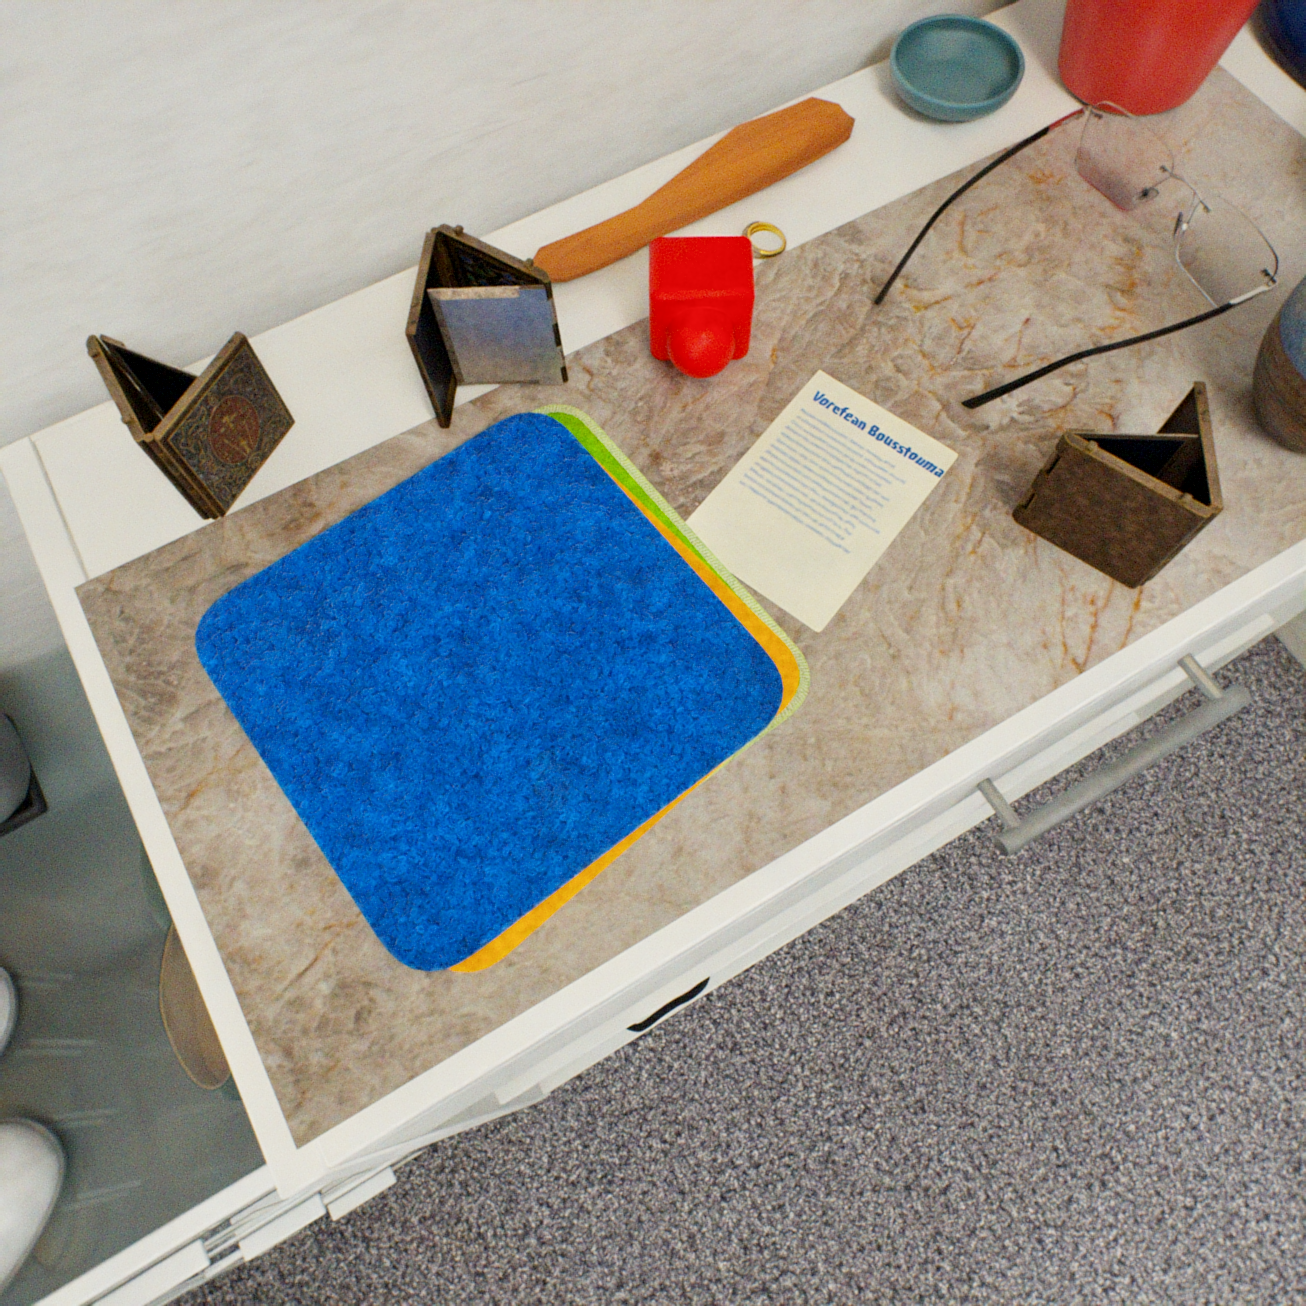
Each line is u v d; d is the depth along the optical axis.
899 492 0.445
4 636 0.592
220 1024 0.366
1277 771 1.154
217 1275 0.869
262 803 0.394
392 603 0.420
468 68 0.445
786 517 0.441
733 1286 0.964
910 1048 1.044
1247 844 1.122
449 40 0.430
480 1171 1.004
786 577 0.430
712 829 0.389
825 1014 1.058
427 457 0.456
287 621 0.417
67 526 0.448
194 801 0.395
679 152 0.533
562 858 0.378
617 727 0.398
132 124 0.390
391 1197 0.996
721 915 0.379
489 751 0.395
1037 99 0.544
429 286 0.433
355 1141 0.350
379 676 0.407
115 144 0.393
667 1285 0.964
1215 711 0.485
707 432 0.460
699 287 0.432
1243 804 1.140
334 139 0.440
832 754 0.400
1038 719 0.407
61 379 0.468
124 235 0.426
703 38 0.499
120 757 0.405
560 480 0.442
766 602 0.426
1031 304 0.486
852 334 0.480
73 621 0.429
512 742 0.396
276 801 0.395
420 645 0.412
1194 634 0.422
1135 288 0.489
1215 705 0.487
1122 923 1.090
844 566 0.431
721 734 0.396
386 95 0.436
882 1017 1.056
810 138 0.529
